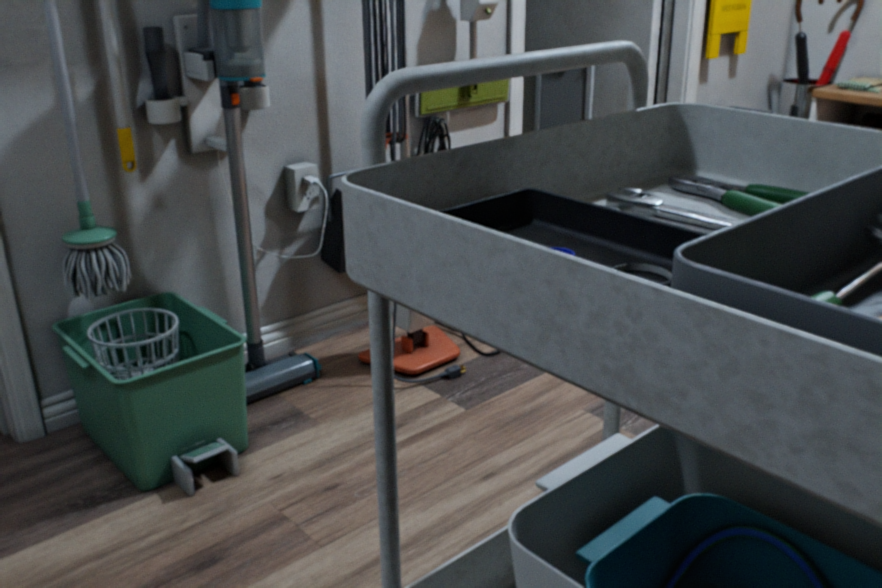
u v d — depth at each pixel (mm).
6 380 1856
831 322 341
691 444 848
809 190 717
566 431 1941
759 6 3460
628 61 737
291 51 2101
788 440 342
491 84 2525
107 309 1941
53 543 1594
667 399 384
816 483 337
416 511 1676
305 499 1716
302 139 2197
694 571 813
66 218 1853
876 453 315
